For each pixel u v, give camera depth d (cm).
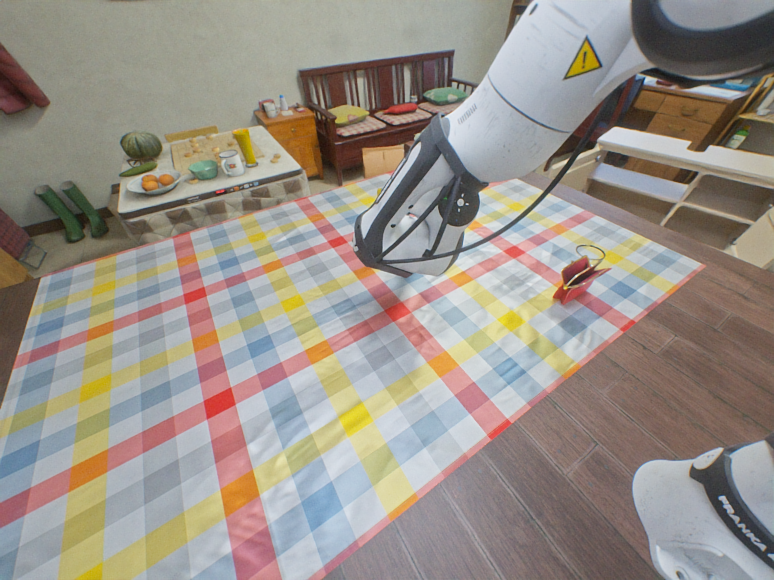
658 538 36.1
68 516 40.4
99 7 184.1
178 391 52.7
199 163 139.3
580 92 24.8
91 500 41.6
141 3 191.4
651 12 15.8
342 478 42.7
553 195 98.3
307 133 256.9
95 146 221.6
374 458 44.4
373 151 208.0
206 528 39.1
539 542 37.3
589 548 36.8
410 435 46.5
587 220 87.4
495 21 322.1
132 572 36.3
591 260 74.8
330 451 45.2
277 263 77.0
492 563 36.1
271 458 44.7
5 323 65.0
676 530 34.3
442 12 288.5
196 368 55.9
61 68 191.2
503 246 79.7
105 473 43.9
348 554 36.9
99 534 39.0
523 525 38.5
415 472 43.0
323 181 290.6
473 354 56.5
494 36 332.4
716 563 31.3
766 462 27.6
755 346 56.3
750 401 49.1
